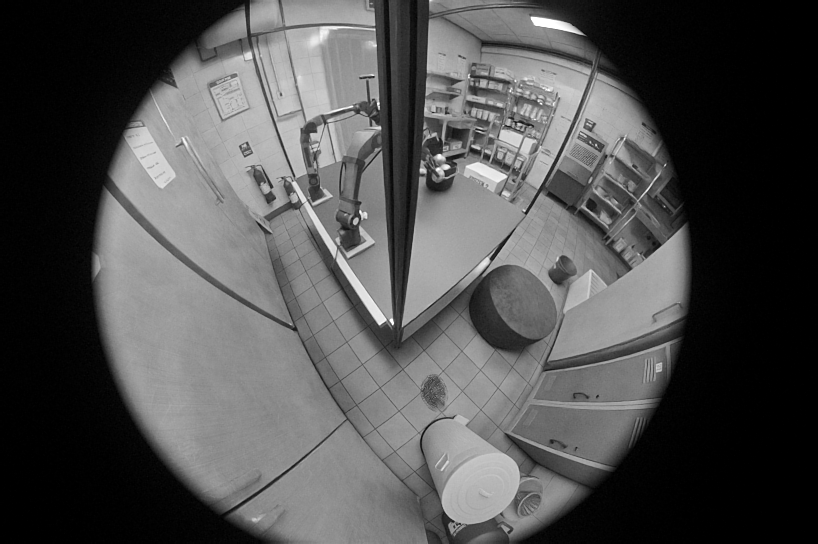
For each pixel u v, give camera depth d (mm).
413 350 1068
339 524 134
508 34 889
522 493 322
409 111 71
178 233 311
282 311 996
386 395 902
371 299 544
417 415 820
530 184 2527
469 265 607
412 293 549
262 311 747
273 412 344
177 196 331
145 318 123
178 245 300
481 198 878
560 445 298
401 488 440
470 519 171
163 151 235
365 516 196
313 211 839
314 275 1435
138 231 143
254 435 222
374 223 751
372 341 1111
